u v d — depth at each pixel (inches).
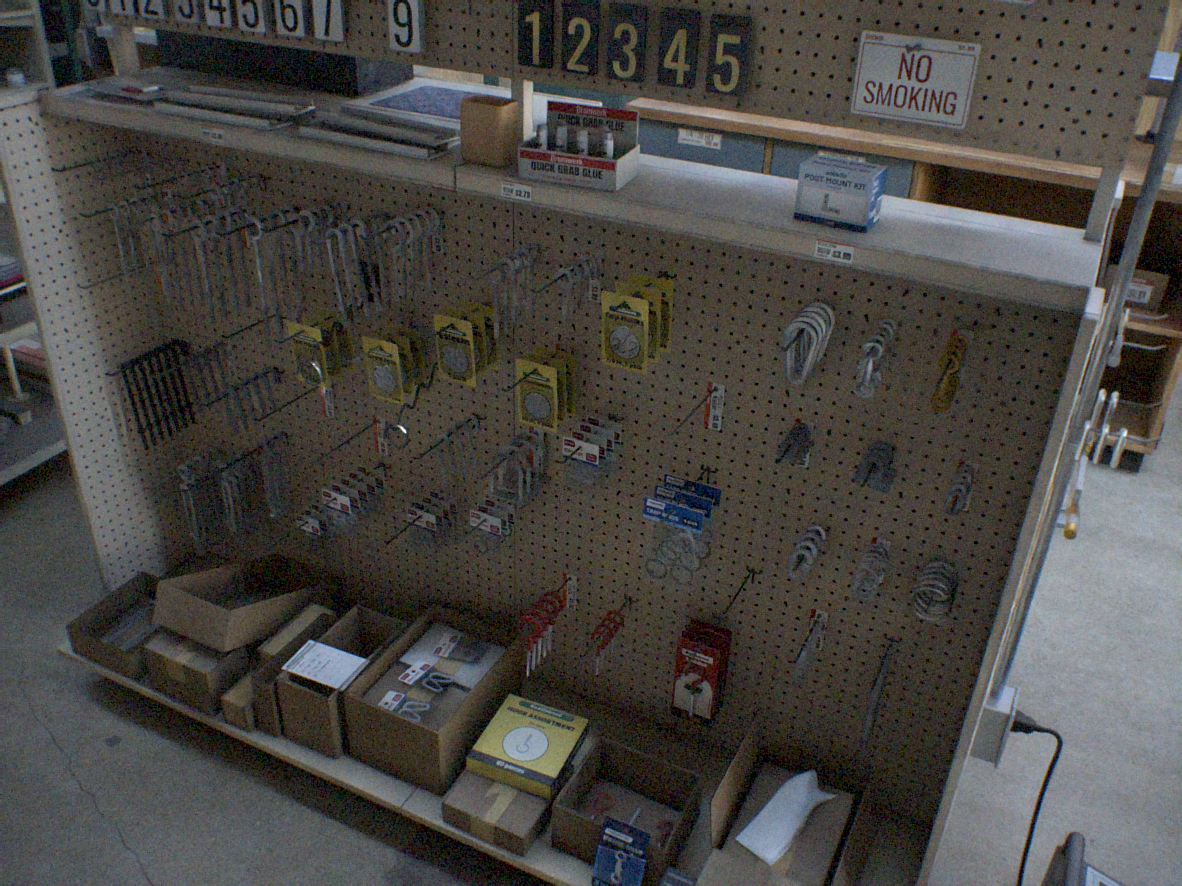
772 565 72.40
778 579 72.71
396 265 68.81
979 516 63.89
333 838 79.21
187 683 82.53
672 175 61.69
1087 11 49.68
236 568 91.52
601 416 73.22
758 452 68.86
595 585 80.64
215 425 92.41
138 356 85.38
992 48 52.22
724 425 69.10
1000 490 62.53
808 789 71.11
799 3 55.34
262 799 82.06
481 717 79.76
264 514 94.92
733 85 57.58
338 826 80.17
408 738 75.58
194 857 77.23
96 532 89.13
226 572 90.44
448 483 75.78
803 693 76.26
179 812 80.65
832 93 56.66
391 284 76.32
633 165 60.35
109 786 82.49
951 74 52.51
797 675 70.17
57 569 105.52
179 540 98.84
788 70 57.14
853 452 65.77
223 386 87.31
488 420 78.00
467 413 78.61
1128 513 121.46
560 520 79.25
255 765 84.96
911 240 53.50
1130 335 142.28
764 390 66.62
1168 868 79.32
